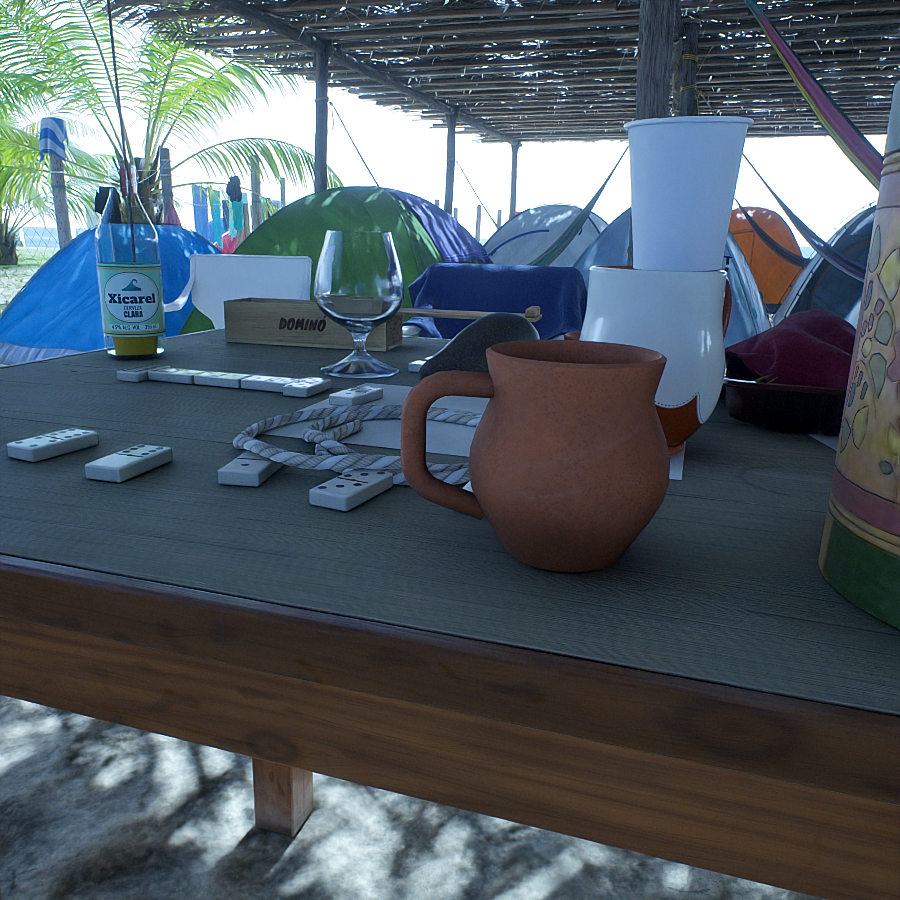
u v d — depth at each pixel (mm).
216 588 308
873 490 294
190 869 1118
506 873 1123
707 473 479
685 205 484
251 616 290
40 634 434
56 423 563
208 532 365
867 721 232
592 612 296
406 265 4518
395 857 1147
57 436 490
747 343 777
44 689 444
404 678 275
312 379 701
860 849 318
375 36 6574
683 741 248
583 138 13126
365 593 307
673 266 499
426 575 324
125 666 420
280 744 399
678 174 478
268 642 290
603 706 254
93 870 1110
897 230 281
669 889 1102
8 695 454
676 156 475
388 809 1245
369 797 1272
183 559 334
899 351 280
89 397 650
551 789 356
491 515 327
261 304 966
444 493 338
